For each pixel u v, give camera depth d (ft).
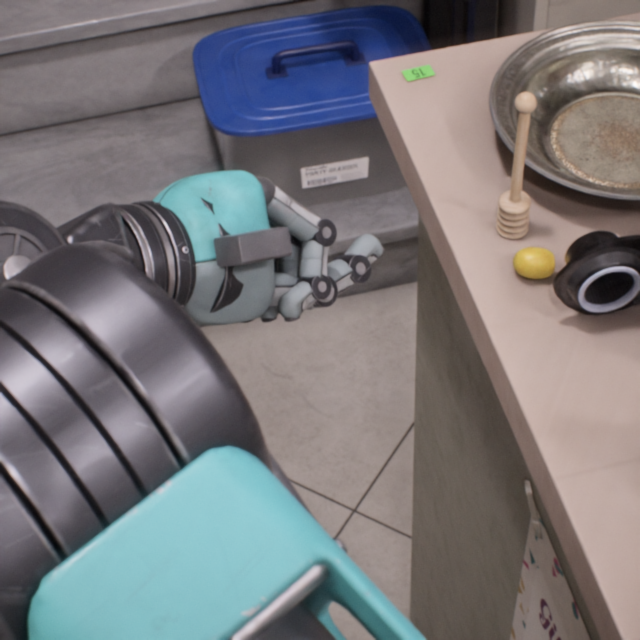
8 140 6.841
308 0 6.732
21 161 6.736
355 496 5.962
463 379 3.443
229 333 6.591
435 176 2.991
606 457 2.495
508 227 2.841
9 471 1.104
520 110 2.613
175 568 1.123
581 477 2.469
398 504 5.927
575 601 2.860
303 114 6.050
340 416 6.246
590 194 2.939
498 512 3.376
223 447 1.194
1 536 1.088
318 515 5.905
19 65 6.590
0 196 6.579
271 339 6.557
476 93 3.167
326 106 6.080
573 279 2.606
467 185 2.969
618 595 2.311
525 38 3.293
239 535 1.146
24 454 1.110
